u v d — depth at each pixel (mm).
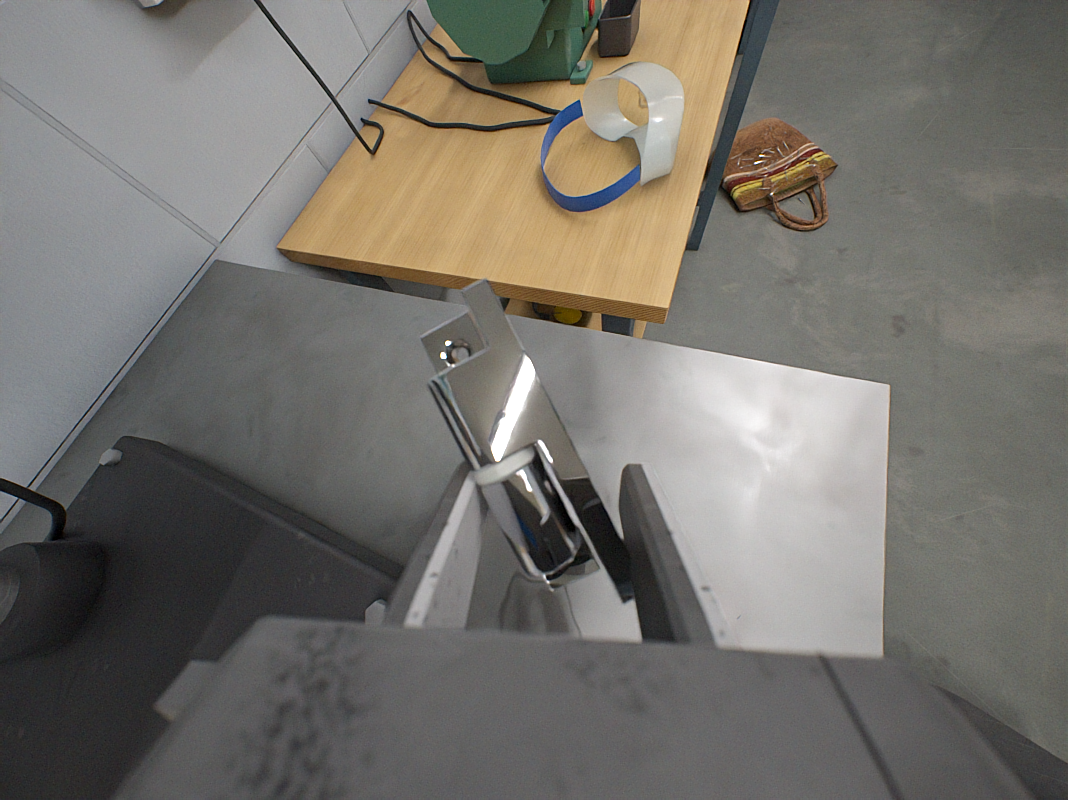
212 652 225
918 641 808
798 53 1657
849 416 227
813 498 214
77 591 252
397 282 796
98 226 371
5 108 307
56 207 344
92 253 372
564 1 424
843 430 225
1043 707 729
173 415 369
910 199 1239
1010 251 1095
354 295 378
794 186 1355
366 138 599
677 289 1310
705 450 238
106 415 393
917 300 1101
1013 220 1130
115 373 411
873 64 1524
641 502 89
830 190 1327
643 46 521
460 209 470
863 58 1551
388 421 305
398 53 653
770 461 227
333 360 348
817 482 217
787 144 1362
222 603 237
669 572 68
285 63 491
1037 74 1321
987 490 885
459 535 84
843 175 1340
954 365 1009
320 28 521
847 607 191
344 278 665
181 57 397
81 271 368
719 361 260
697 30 507
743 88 866
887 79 1474
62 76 329
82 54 336
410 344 334
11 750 230
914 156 1303
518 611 226
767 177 1316
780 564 205
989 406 952
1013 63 1364
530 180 461
